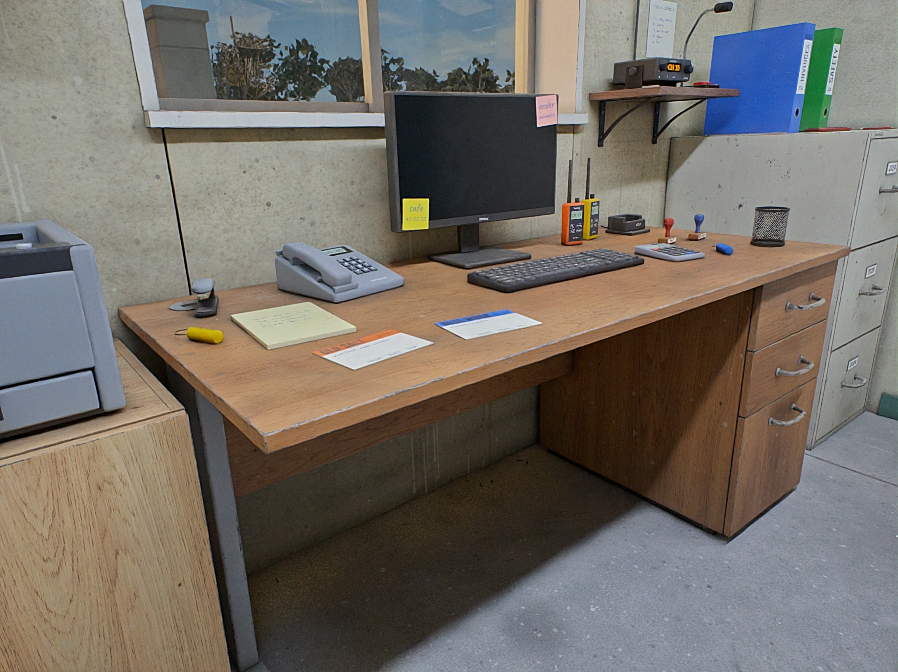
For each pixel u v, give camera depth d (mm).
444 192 1436
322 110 1566
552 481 1913
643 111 2081
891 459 2000
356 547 1629
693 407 1582
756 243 1635
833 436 2154
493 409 1947
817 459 2007
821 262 1499
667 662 1257
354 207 1469
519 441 2066
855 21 2115
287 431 672
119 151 1139
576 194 1964
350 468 1641
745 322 1426
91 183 1123
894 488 1841
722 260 1471
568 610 1397
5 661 790
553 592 1452
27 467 754
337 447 1400
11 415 775
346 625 1371
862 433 2171
